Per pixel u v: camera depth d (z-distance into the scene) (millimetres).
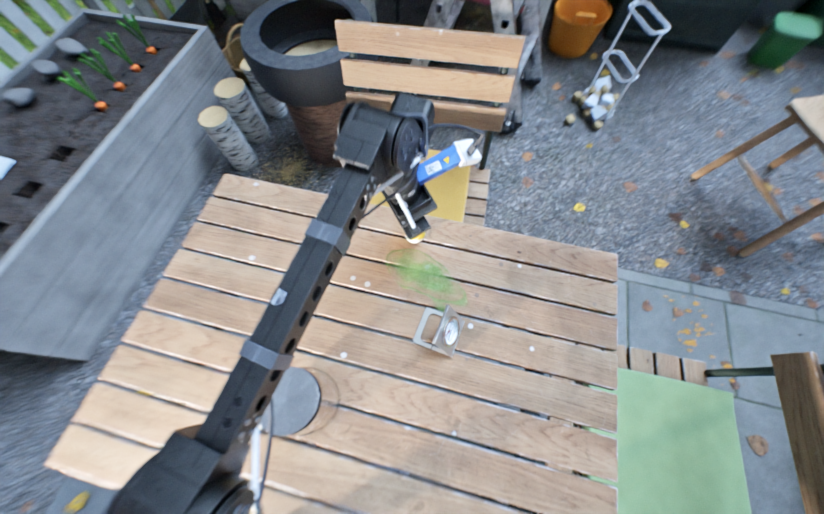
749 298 1380
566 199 1607
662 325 1341
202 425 262
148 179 1401
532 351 601
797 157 1681
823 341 1301
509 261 694
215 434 259
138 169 1349
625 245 1495
